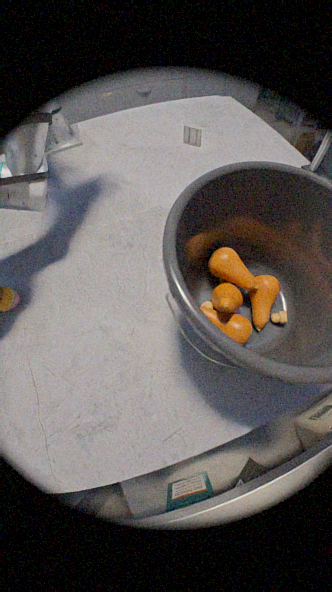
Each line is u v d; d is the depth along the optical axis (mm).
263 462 609
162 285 500
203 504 264
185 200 282
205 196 318
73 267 527
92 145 738
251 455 620
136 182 640
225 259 418
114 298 491
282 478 254
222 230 415
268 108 2411
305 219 357
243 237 446
